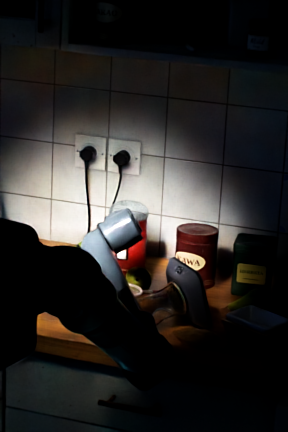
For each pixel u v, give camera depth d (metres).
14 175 2.997
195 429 2.367
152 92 2.812
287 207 2.779
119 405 2.361
